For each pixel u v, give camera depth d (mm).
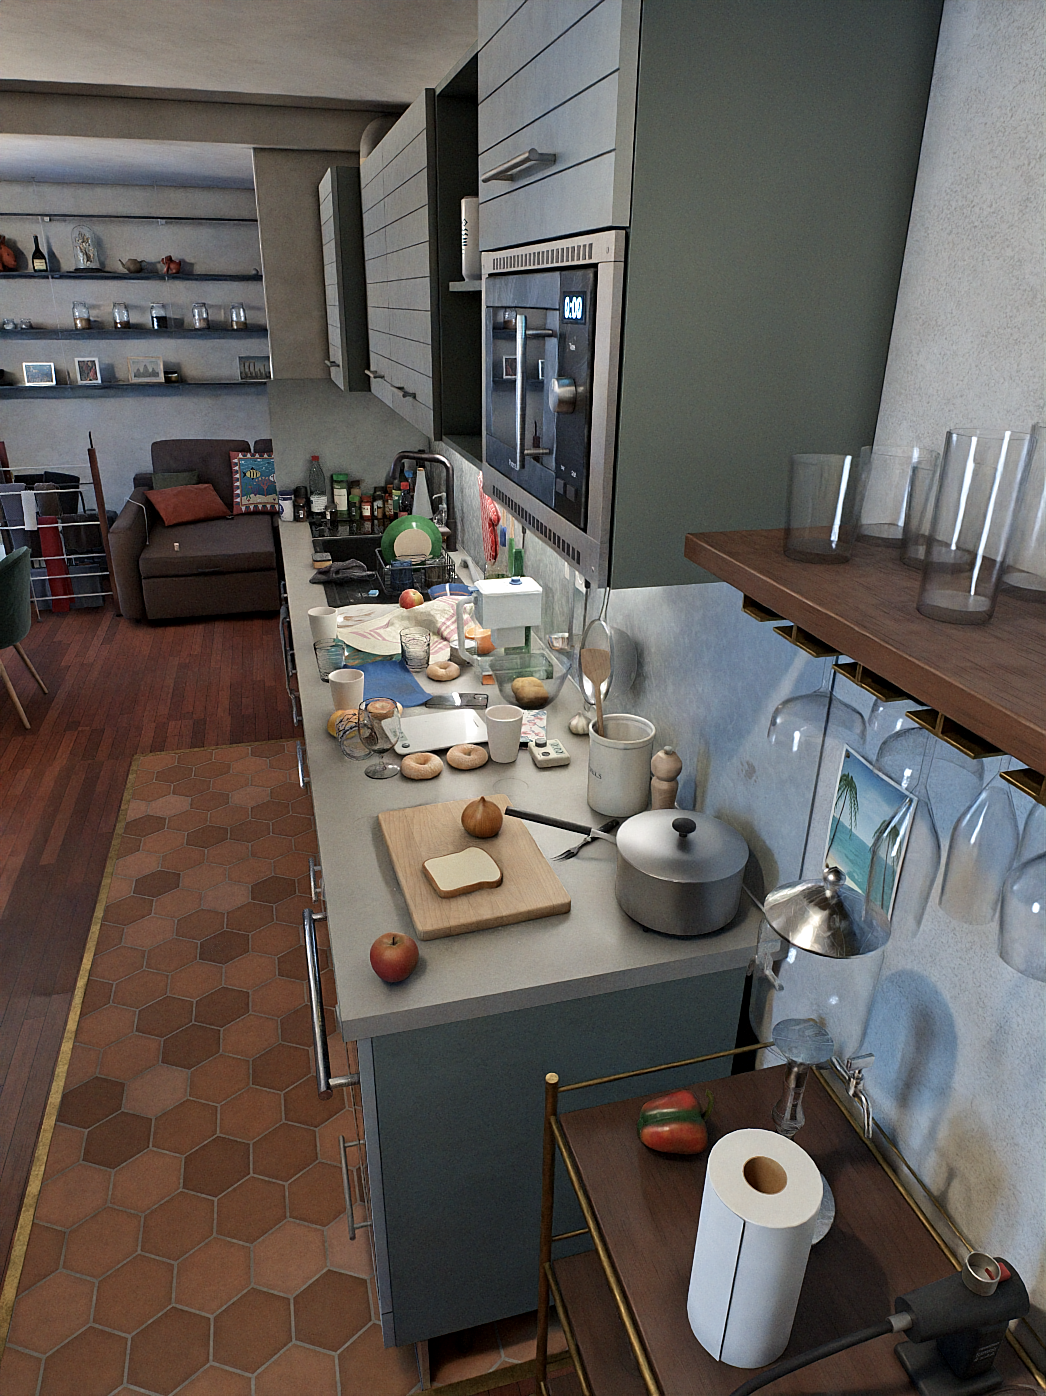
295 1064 2285
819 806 1268
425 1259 1451
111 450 6207
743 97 882
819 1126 1205
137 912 2839
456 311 2012
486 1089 1332
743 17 853
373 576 3101
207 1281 1771
